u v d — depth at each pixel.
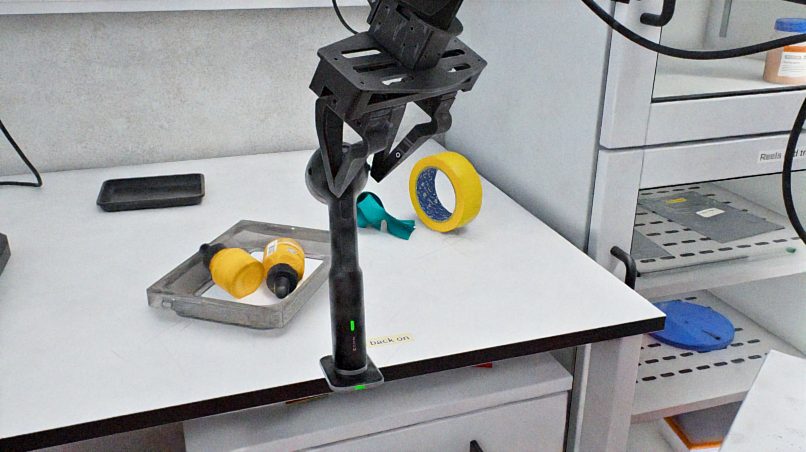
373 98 0.471
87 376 0.719
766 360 0.830
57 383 0.708
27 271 0.928
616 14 0.908
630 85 0.931
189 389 0.699
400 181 1.250
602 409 0.928
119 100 1.280
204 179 1.200
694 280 1.173
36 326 0.805
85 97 1.261
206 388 0.701
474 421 0.871
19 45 1.202
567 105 1.036
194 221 1.081
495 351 0.775
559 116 1.060
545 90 1.089
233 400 0.695
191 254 0.976
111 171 1.288
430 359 0.752
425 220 1.065
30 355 0.752
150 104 1.298
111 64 1.255
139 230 1.049
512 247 1.003
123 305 0.848
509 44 1.182
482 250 0.993
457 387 0.874
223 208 1.130
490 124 1.284
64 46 1.223
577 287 0.896
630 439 1.565
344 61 0.458
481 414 0.870
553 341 0.796
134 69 1.269
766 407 0.751
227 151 1.372
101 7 1.153
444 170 1.009
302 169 1.306
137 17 1.241
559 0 1.024
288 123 1.389
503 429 0.891
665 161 0.992
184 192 1.186
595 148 0.987
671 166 0.998
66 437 0.654
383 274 0.925
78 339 0.781
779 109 1.022
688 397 1.287
